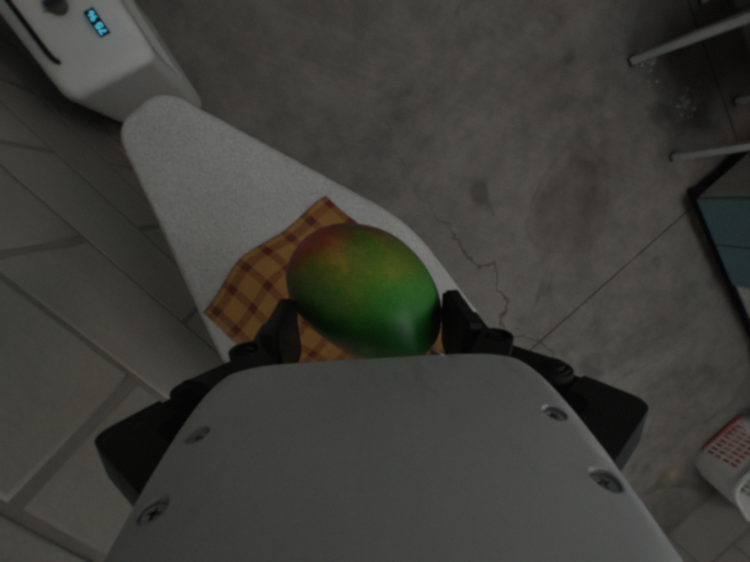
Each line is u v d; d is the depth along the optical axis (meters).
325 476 0.064
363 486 0.061
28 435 0.329
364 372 0.099
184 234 0.486
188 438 0.080
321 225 0.523
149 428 0.104
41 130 0.802
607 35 1.464
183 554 0.053
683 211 1.756
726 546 2.125
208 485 0.065
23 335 0.398
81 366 0.433
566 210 1.609
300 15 1.210
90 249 0.624
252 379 0.100
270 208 0.503
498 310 1.651
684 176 1.709
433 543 0.052
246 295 0.522
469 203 1.499
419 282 0.161
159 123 0.451
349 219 0.530
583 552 0.051
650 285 1.817
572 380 0.119
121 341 0.522
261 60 1.215
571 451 0.070
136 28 0.756
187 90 1.024
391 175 1.401
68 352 0.432
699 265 1.859
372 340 0.149
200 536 0.056
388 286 0.152
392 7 1.266
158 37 1.027
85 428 0.382
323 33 1.237
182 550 0.054
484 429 0.074
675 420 2.092
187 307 0.770
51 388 0.381
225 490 0.063
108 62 0.749
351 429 0.075
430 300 0.161
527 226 1.584
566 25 1.418
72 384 0.405
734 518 2.190
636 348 1.894
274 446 0.072
